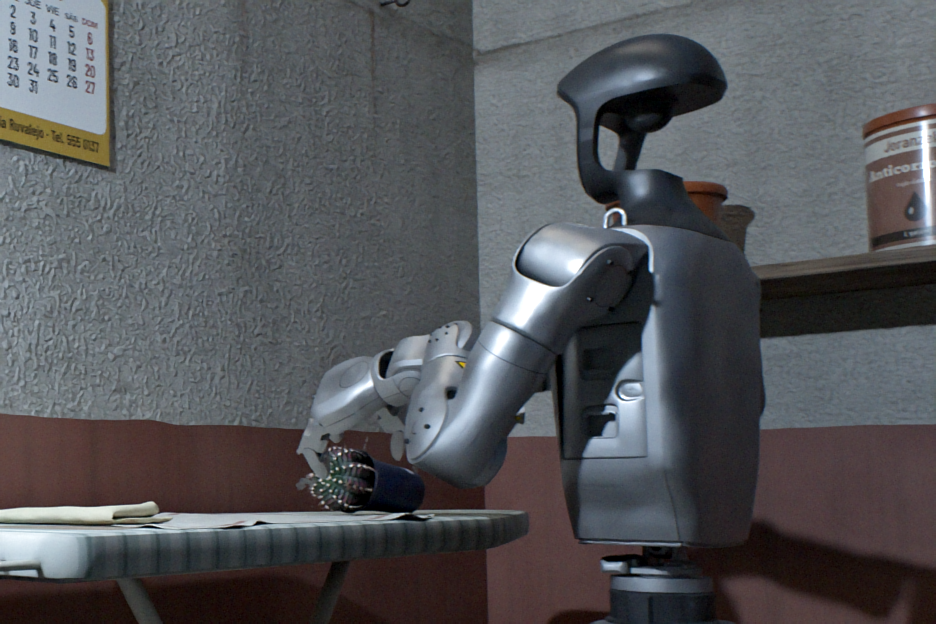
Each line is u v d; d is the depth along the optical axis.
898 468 1.789
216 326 1.714
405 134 2.093
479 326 2.246
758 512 1.916
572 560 2.116
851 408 1.833
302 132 1.881
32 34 1.486
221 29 1.752
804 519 1.871
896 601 1.785
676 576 1.144
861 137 1.836
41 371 1.478
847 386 1.838
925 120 1.621
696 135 1.999
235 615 1.715
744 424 1.147
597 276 1.054
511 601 2.190
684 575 1.147
